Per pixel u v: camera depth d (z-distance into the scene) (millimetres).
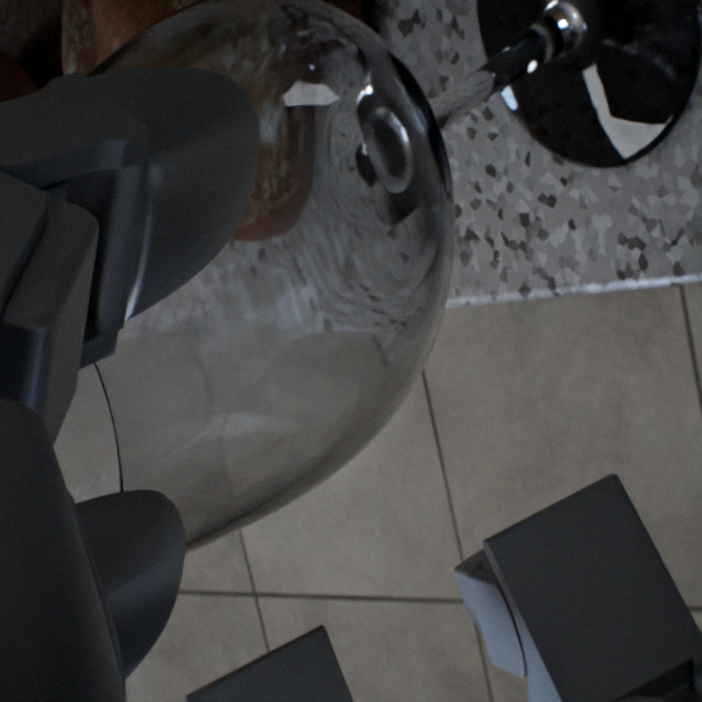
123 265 229
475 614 339
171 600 275
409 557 1845
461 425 1751
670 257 488
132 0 497
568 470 1689
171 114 232
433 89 519
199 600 2064
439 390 1755
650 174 484
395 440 1809
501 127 508
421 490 1808
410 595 1860
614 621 295
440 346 1738
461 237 529
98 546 261
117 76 233
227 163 239
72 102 222
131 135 220
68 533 162
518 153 508
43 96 221
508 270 522
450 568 1815
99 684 152
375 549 1871
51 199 211
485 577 320
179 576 277
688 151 475
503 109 506
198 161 233
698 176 475
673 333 1575
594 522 306
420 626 1864
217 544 2016
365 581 1893
